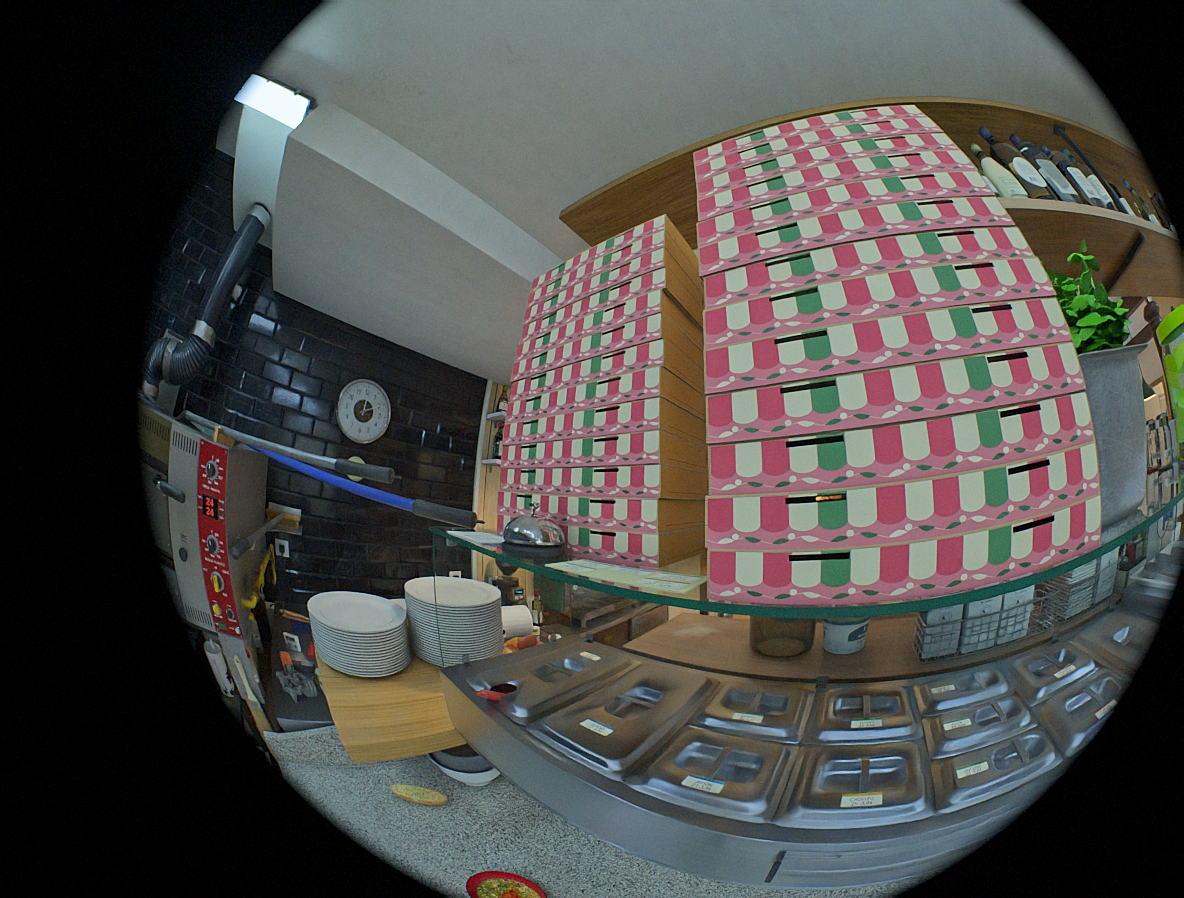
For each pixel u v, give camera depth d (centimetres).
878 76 43.0
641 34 42.3
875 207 22.5
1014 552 11.8
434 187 72.0
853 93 51.3
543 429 48.5
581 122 67.9
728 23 38.4
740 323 26.5
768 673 48.0
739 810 14.7
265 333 68.5
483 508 189.7
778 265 26.3
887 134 22.9
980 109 33.9
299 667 28.6
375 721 22.9
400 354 149.3
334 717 15.7
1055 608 22.1
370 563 112.5
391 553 125.9
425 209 70.5
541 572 29.5
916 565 15.6
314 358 98.8
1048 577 9.1
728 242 29.3
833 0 24.8
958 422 16.6
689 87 58.4
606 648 62.0
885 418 19.3
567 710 33.4
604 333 48.3
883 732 21.7
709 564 22.6
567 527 41.5
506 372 196.3
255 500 46.1
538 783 21.6
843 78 47.6
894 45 31.2
